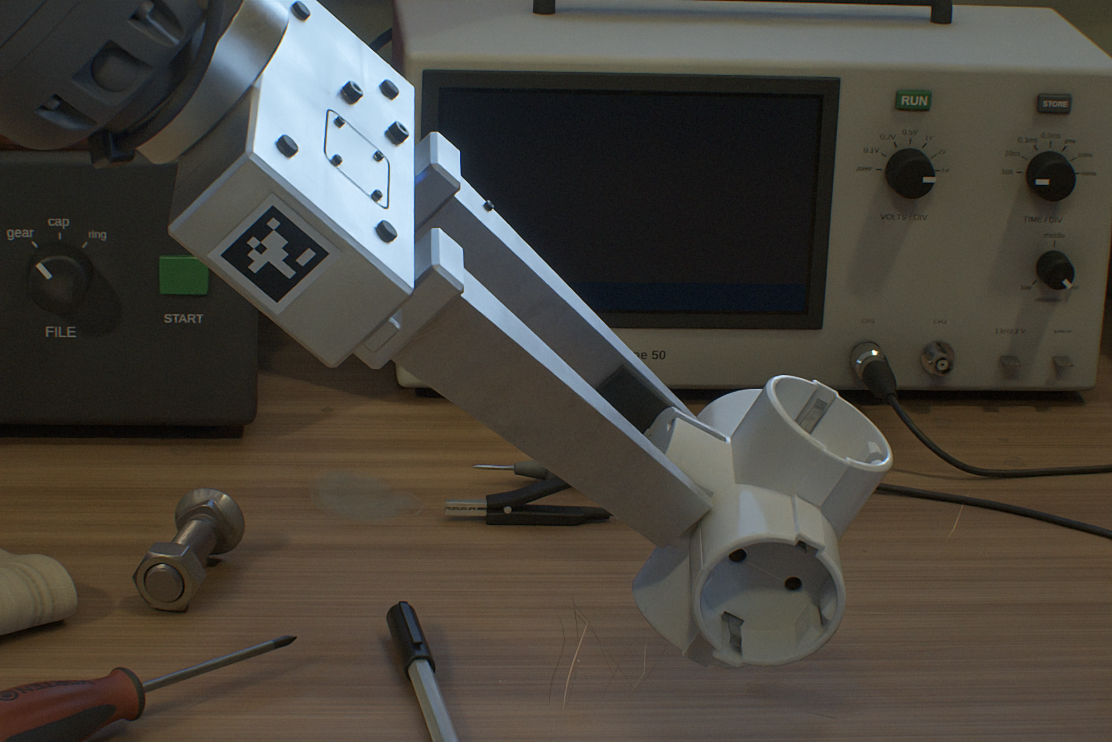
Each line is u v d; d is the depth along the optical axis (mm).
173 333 1158
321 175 747
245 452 1173
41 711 891
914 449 1207
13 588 988
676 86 1195
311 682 972
